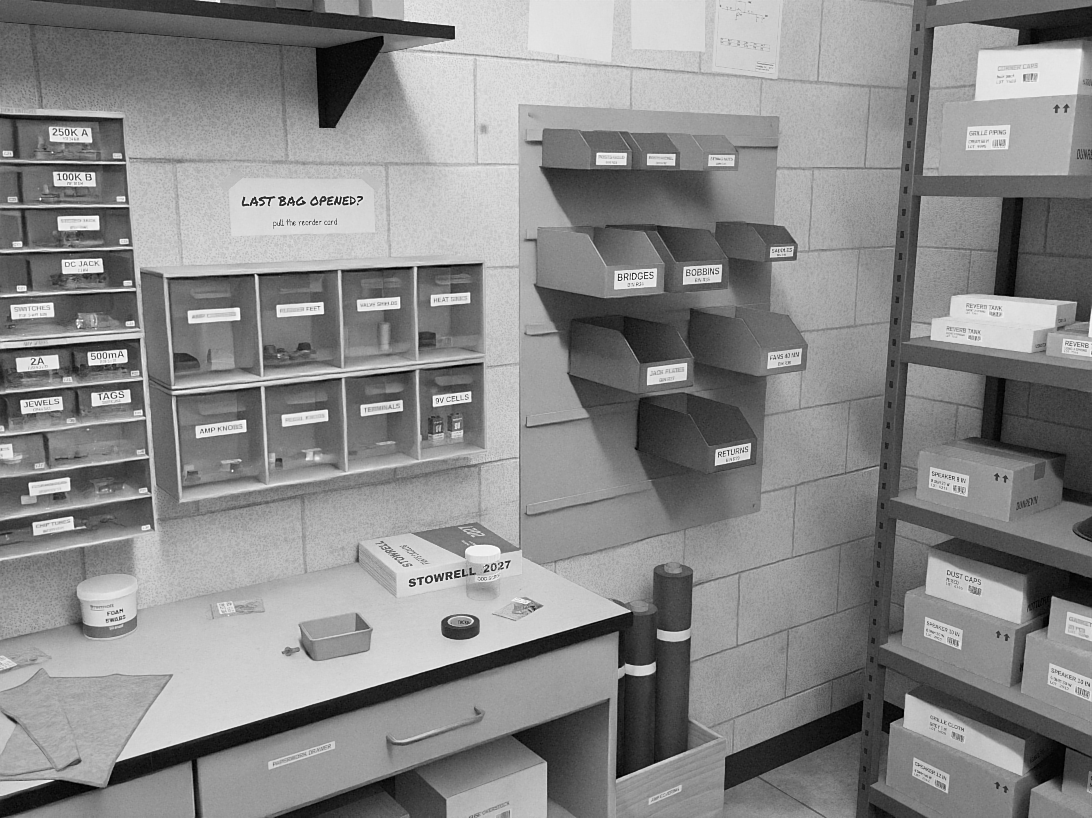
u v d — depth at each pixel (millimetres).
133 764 1444
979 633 2528
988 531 2410
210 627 1857
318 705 1591
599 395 2462
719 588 2819
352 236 2053
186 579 1982
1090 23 2537
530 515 2407
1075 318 2655
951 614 2581
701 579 2774
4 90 1679
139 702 1588
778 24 2592
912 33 2417
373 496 2177
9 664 1699
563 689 1881
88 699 1598
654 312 2514
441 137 2126
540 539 2435
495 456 2334
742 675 2932
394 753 1698
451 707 1747
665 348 2342
